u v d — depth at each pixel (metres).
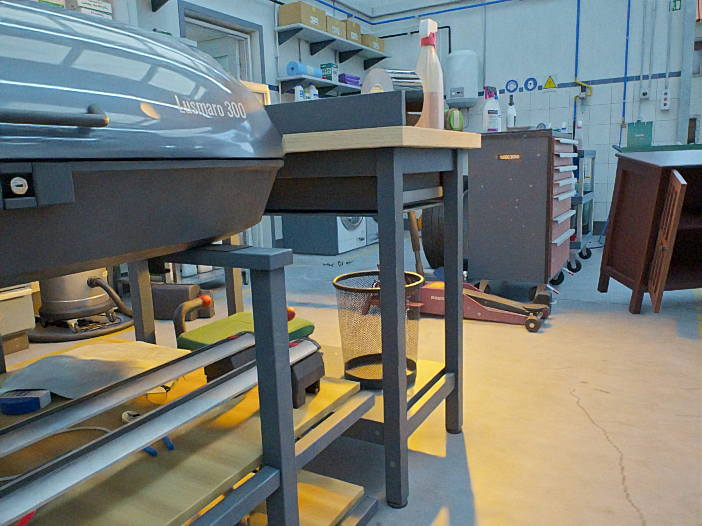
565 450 1.577
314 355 1.124
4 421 1.071
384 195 1.212
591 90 5.640
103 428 1.014
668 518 1.266
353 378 1.557
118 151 0.646
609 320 2.812
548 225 2.993
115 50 0.690
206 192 0.822
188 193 0.785
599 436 1.649
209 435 0.982
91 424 1.044
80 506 0.785
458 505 1.343
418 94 1.241
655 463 1.493
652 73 5.385
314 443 0.983
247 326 1.846
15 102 0.550
